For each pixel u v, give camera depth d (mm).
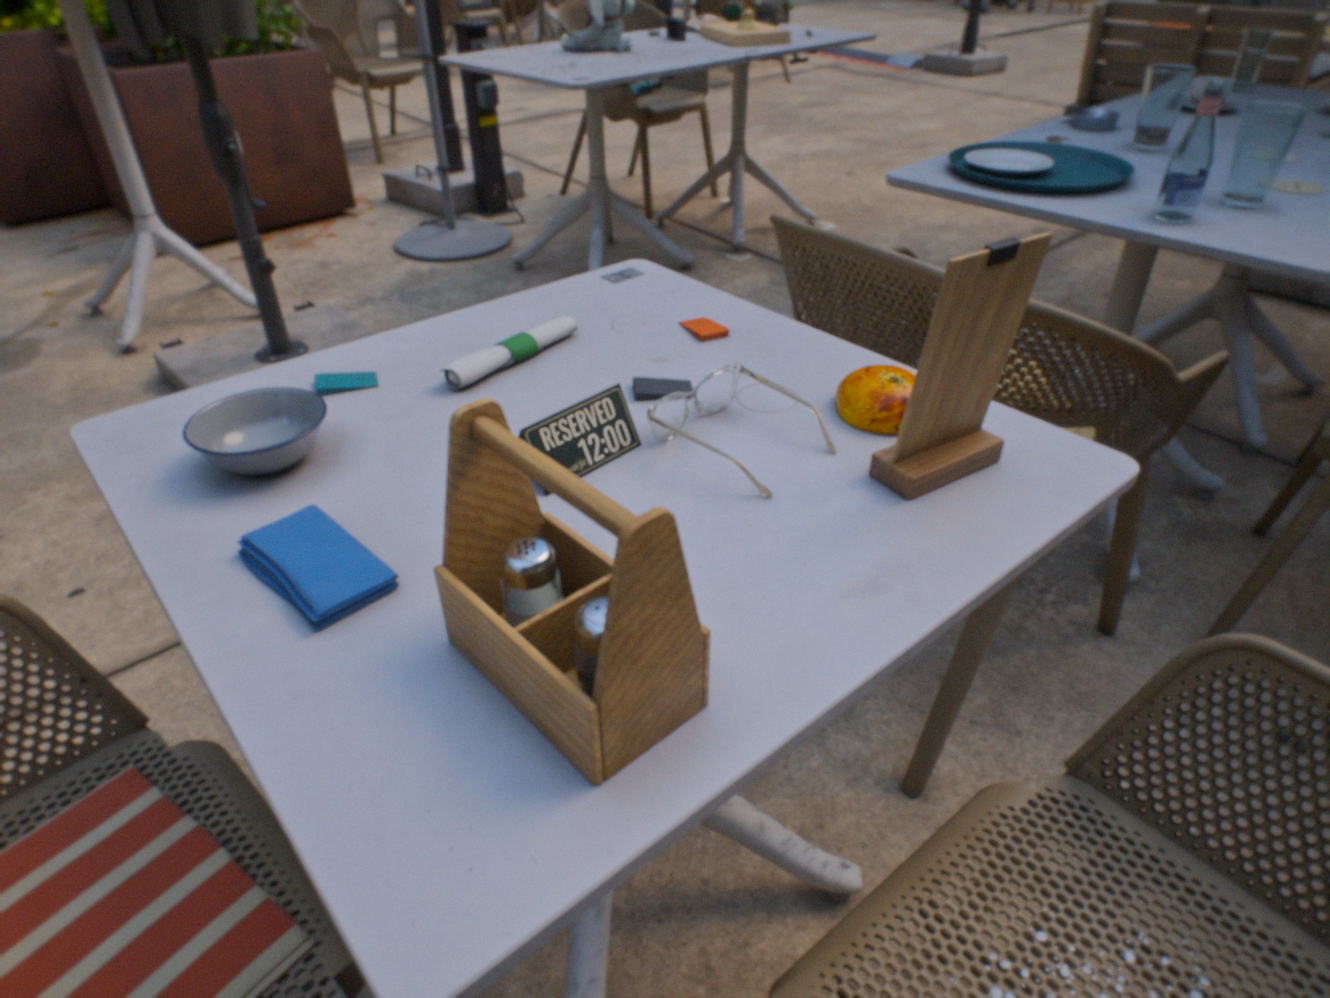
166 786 858
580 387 928
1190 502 2013
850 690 571
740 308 1103
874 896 772
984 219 3792
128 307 2740
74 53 3646
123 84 3139
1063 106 5809
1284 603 1724
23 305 3077
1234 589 1760
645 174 3758
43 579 1822
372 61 4797
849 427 853
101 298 2952
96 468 804
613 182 4347
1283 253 1253
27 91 3645
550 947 1171
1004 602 1264
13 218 3789
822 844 1295
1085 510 735
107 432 858
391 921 443
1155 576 1796
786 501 749
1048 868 777
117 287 3214
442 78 3824
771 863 1270
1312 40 4468
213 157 2189
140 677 1588
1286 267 1226
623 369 963
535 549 561
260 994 693
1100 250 3447
